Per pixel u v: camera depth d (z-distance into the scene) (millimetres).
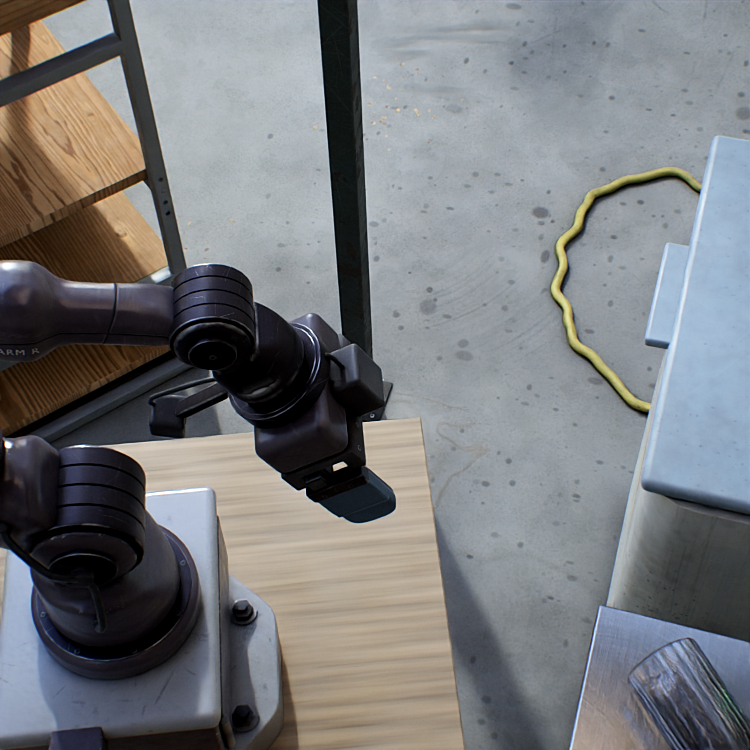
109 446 1380
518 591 2138
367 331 2190
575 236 2570
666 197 2622
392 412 2345
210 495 1140
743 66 2830
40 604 1055
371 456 1364
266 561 1298
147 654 1030
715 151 1551
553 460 2279
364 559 1296
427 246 2566
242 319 780
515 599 2130
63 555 926
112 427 2343
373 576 1286
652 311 1424
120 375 2348
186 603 1052
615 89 2802
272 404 835
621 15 2936
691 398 1352
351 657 1238
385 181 2669
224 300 779
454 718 1202
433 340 2434
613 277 2509
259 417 836
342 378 848
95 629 987
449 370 2394
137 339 789
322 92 2822
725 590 1399
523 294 2491
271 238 2589
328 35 1693
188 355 783
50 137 2085
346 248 2014
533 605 2124
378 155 2711
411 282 2515
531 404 2347
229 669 1138
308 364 836
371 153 2715
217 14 2976
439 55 2879
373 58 2879
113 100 2824
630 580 1479
